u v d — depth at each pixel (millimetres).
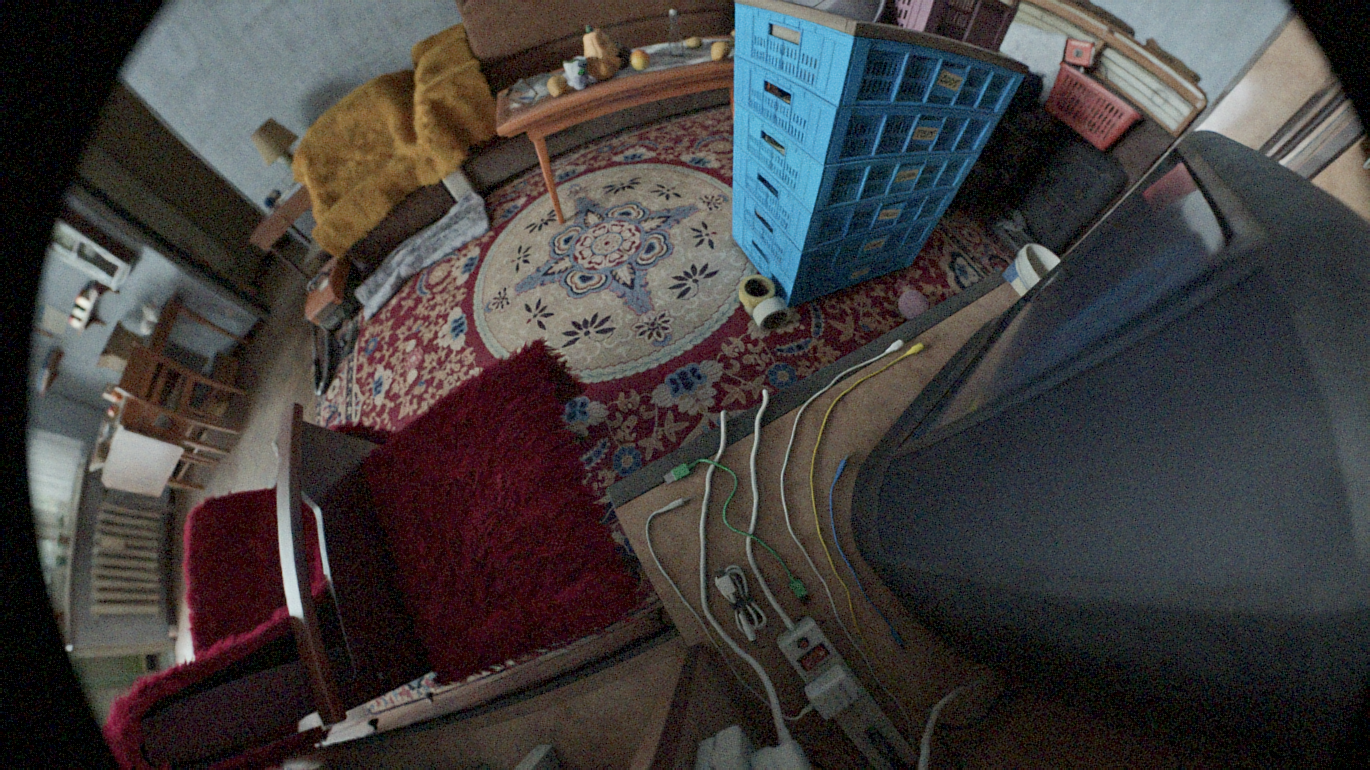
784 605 361
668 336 998
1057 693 140
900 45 315
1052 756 174
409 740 261
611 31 965
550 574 432
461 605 396
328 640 317
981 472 167
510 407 520
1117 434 81
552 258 1129
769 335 997
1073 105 647
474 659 382
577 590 426
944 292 1074
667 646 344
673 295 1050
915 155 577
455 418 513
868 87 398
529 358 572
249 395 981
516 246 1167
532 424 526
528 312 1043
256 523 353
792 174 640
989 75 384
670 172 1305
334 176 757
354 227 935
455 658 379
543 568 433
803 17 327
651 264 1100
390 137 820
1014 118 933
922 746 150
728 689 314
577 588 426
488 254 1162
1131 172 689
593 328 1012
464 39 797
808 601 357
